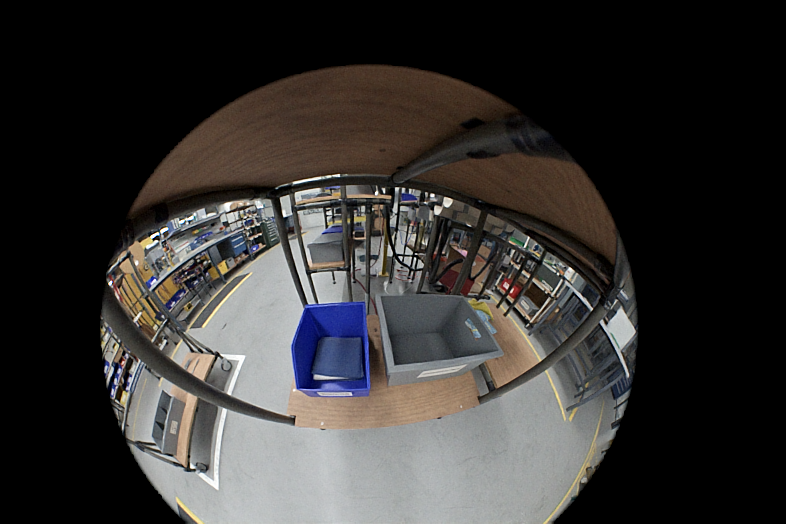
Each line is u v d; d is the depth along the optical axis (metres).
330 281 1.671
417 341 0.562
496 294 1.686
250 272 2.124
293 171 0.144
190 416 0.327
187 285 1.562
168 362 0.056
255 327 1.130
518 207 0.142
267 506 0.247
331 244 0.679
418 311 0.501
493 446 0.487
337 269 0.756
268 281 1.766
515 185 0.069
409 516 0.290
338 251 0.723
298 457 0.508
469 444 0.536
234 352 0.922
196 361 0.583
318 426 0.345
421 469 0.482
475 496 0.293
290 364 0.898
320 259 0.748
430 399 0.405
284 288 1.593
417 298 0.458
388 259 1.919
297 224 0.531
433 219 0.567
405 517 0.288
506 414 0.608
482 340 0.367
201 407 0.534
